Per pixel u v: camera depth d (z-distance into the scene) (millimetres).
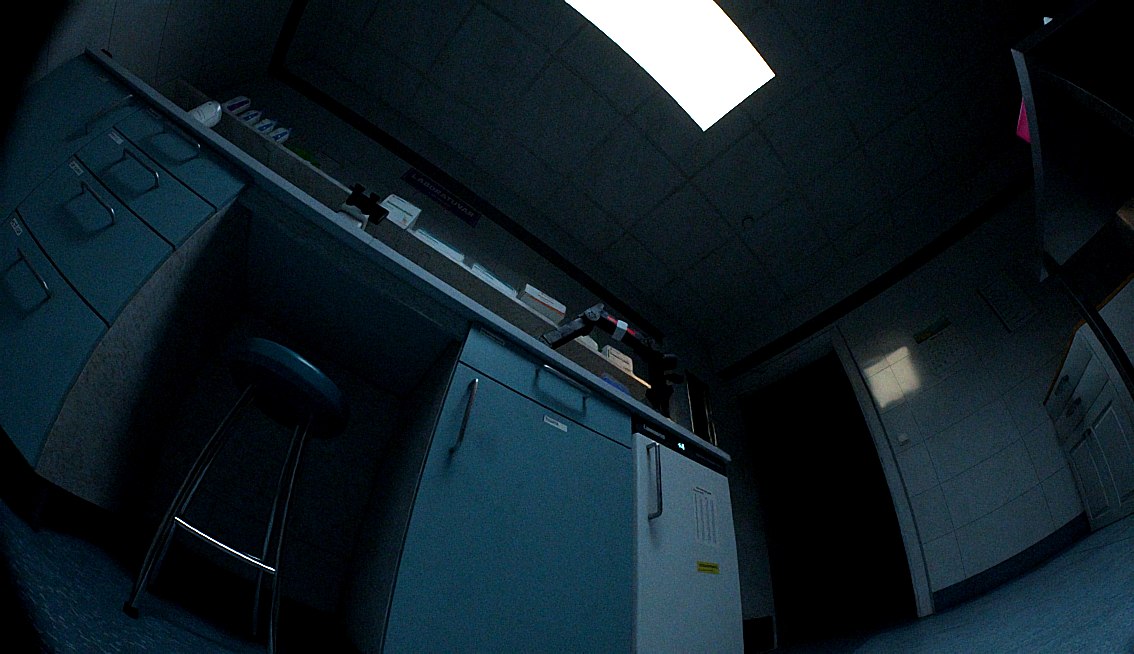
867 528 5724
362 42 1587
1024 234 1382
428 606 483
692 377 2601
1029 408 1129
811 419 4369
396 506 650
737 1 1435
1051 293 1141
